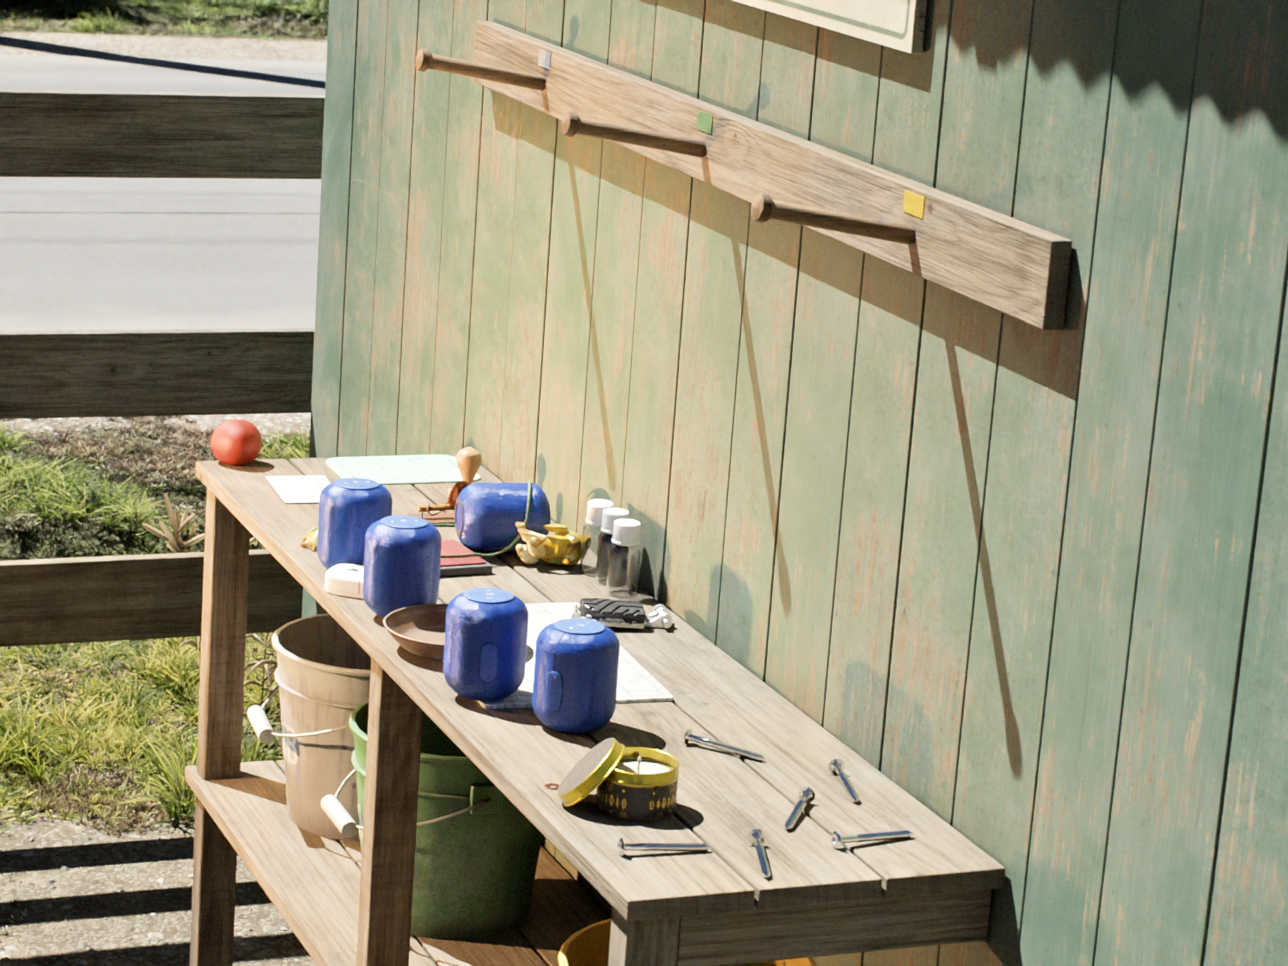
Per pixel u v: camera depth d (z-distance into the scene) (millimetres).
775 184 3213
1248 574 2469
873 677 3090
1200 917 2548
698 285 3463
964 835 2924
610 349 3713
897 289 3016
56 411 4988
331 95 4734
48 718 5594
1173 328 2559
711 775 3030
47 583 5055
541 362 3932
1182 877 2572
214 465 4047
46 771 5338
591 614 3462
